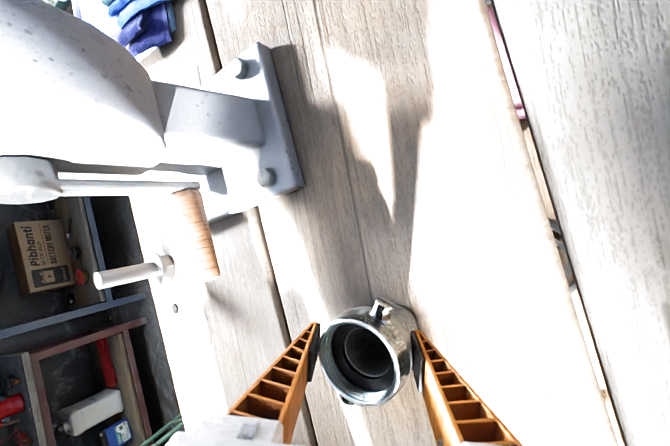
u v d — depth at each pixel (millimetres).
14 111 117
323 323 236
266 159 230
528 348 166
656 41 131
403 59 185
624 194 140
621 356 147
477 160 170
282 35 229
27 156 151
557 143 151
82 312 1635
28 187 147
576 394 158
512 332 170
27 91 113
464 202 176
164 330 355
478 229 173
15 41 112
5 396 1620
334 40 207
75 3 338
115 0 296
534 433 169
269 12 233
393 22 186
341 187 216
